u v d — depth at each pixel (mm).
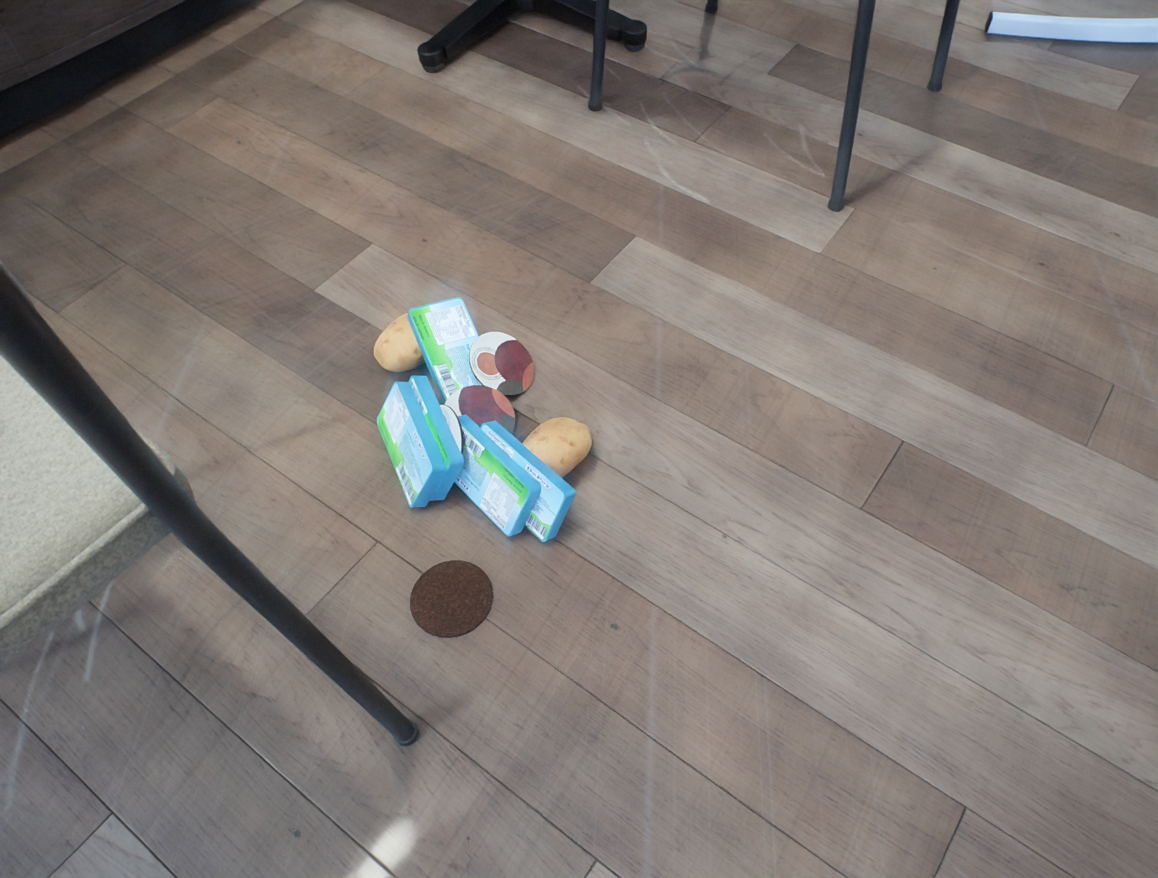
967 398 1063
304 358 1124
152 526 484
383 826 790
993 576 923
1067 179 1305
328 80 1498
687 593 918
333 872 769
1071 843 768
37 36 1356
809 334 1131
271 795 808
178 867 773
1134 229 1237
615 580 929
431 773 817
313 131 1411
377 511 986
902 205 1276
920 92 1443
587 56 1525
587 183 1321
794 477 1001
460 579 929
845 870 760
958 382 1079
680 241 1241
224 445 1045
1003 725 831
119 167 1369
